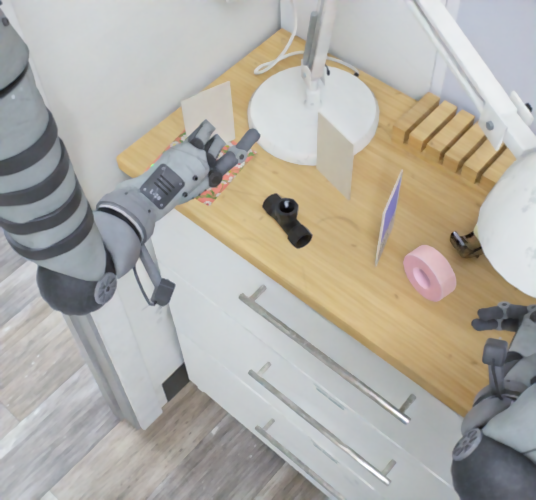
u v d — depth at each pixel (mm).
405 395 1006
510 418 600
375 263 992
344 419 1224
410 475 1183
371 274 992
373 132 1118
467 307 957
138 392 1645
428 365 913
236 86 1208
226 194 1081
